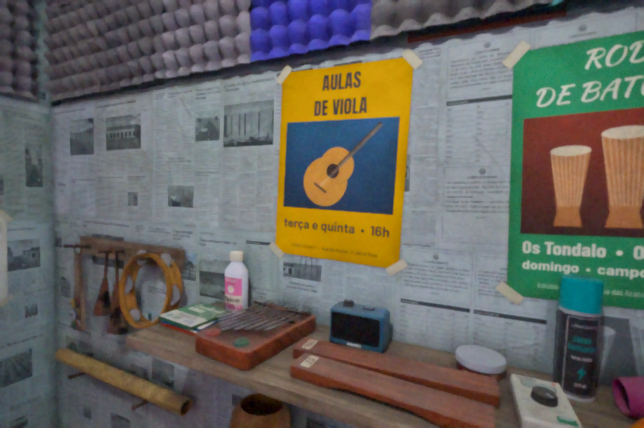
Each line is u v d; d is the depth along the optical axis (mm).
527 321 554
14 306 1109
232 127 811
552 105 523
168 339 624
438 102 600
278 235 765
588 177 507
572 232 519
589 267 512
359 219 675
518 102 543
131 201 995
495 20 553
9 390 1110
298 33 682
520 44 537
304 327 647
